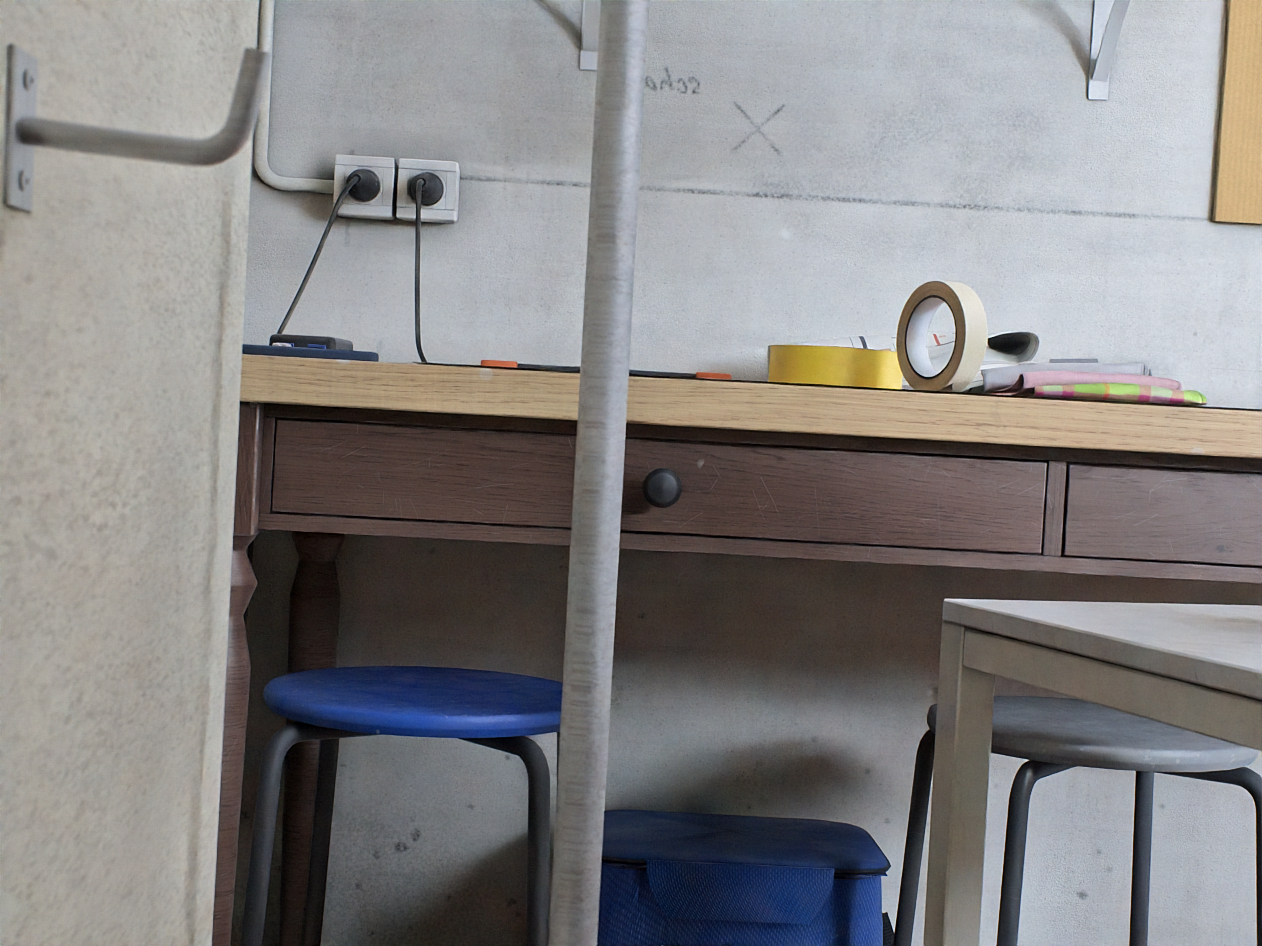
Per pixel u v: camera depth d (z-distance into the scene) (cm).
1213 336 234.5
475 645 233.8
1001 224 233.5
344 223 231.8
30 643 57.8
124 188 66.0
